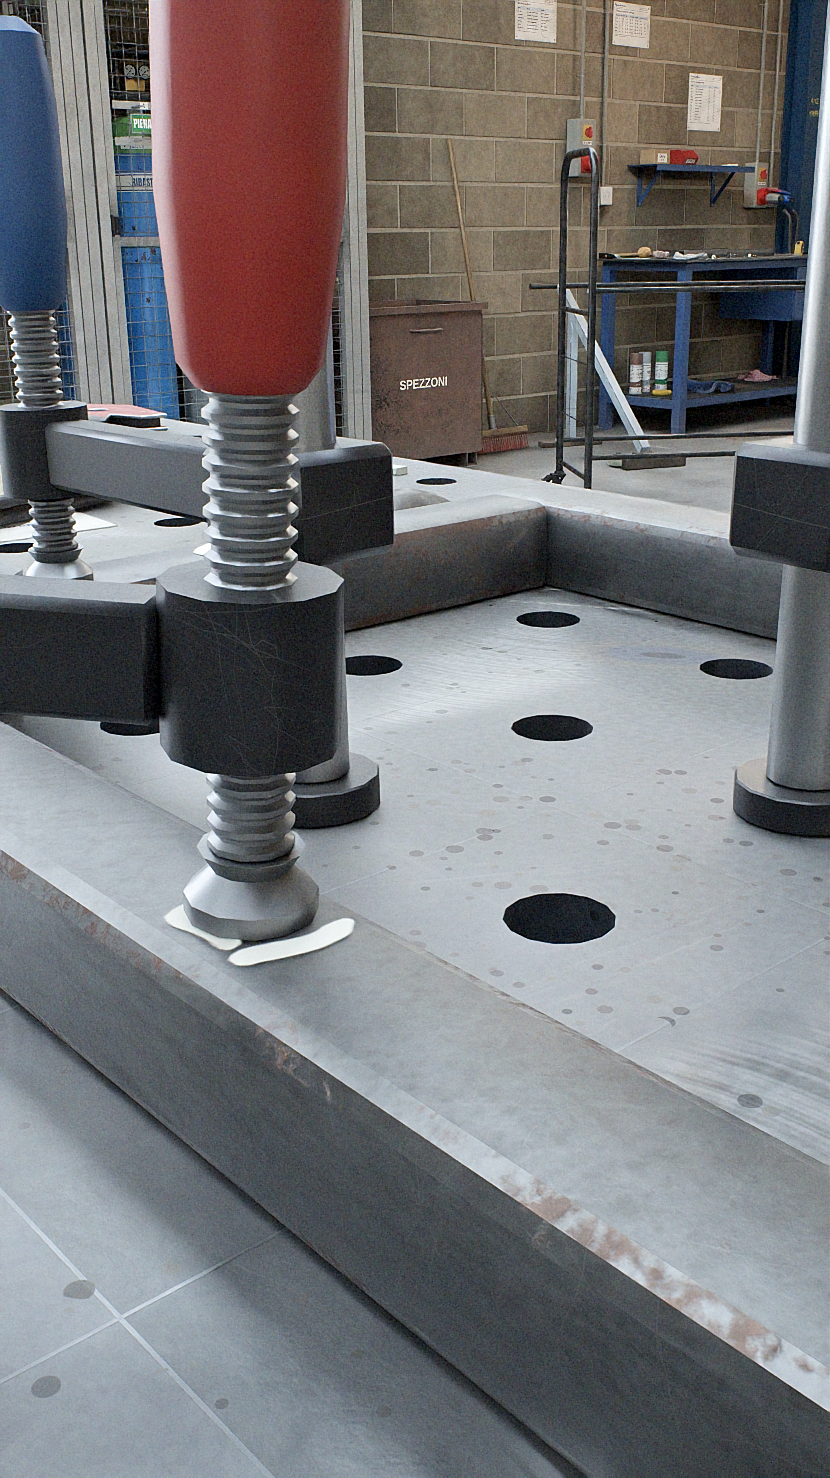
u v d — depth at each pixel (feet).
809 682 1.279
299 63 0.674
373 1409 0.674
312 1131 0.733
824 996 1.030
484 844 1.291
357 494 1.242
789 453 1.202
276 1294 0.748
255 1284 0.755
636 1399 0.582
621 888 1.202
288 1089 0.742
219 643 0.764
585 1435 0.614
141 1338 0.719
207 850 0.851
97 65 15.468
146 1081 0.875
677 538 1.981
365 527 1.256
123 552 2.476
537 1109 0.677
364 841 1.300
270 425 0.751
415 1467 0.642
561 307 18.008
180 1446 0.654
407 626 1.997
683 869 1.236
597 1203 0.611
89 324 16.153
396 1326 0.725
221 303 0.711
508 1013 0.760
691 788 1.413
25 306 1.562
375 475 1.250
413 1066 0.713
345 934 0.844
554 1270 0.604
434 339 20.016
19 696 0.816
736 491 1.244
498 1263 0.634
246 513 0.766
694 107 24.670
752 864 1.244
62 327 17.526
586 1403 0.609
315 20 0.674
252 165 0.683
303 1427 0.664
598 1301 0.586
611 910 1.164
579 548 2.125
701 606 1.976
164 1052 0.846
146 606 0.795
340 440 1.281
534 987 1.047
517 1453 0.649
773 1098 0.911
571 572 2.149
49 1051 0.972
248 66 0.667
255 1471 0.641
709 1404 0.549
